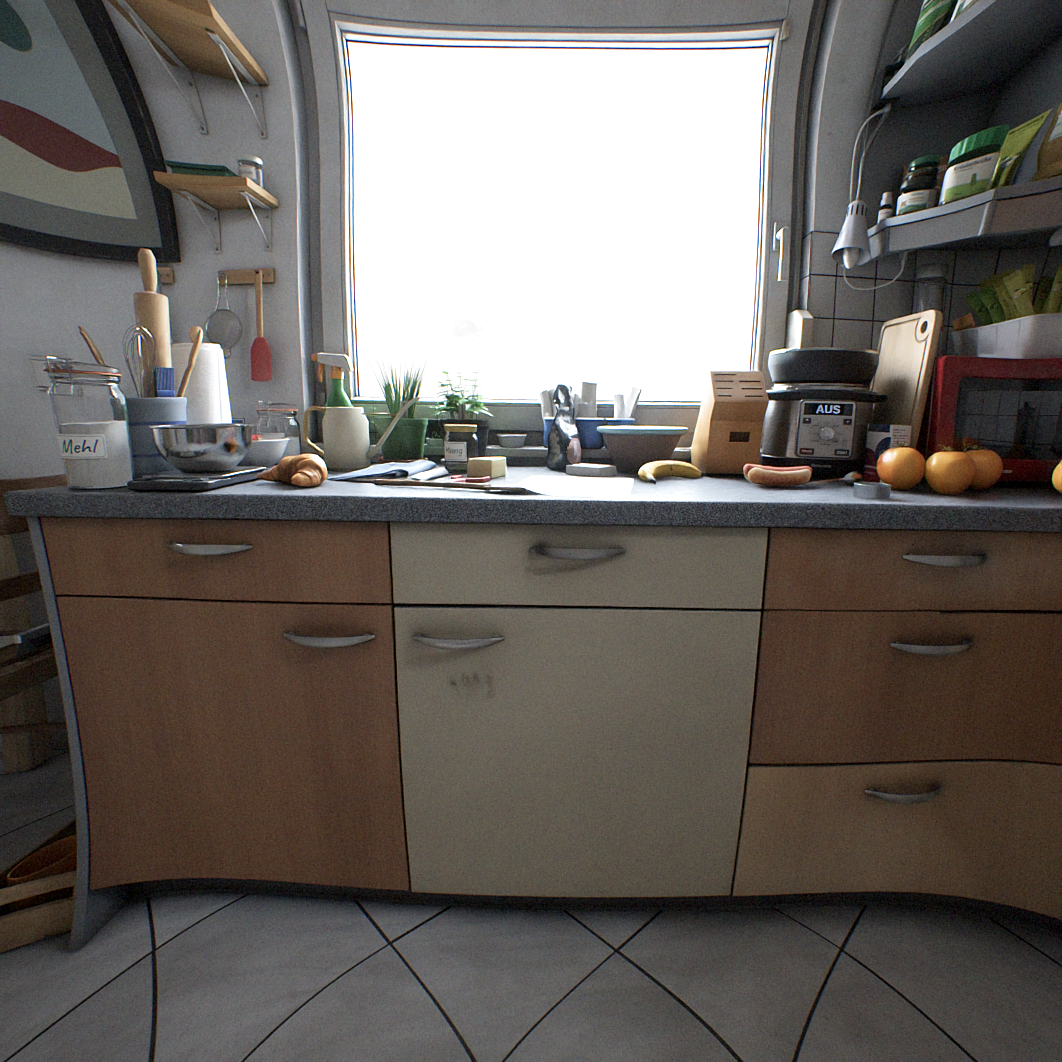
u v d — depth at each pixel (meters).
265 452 1.216
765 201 1.403
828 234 1.358
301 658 0.975
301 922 1.098
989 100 1.287
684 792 1.022
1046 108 1.183
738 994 0.972
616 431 1.248
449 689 0.984
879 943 1.074
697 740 1.000
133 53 1.306
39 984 1.066
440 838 1.045
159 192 1.330
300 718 0.998
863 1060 0.911
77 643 0.974
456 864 1.057
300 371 1.440
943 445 1.135
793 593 0.944
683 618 0.955
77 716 1.004
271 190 1.349
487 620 0.958
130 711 1.001
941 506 0.897
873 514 0.897
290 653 0.973
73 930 1.088
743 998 0.966
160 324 1.075
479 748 1.007
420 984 0.982
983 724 0.993
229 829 1.050
